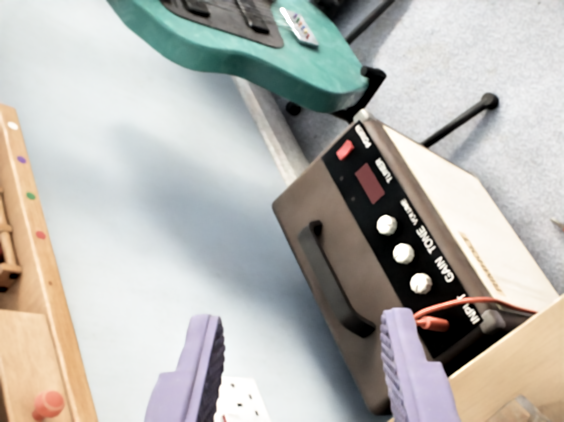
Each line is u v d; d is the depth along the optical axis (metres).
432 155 1.006
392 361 0.243
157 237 0.899
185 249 0.927
